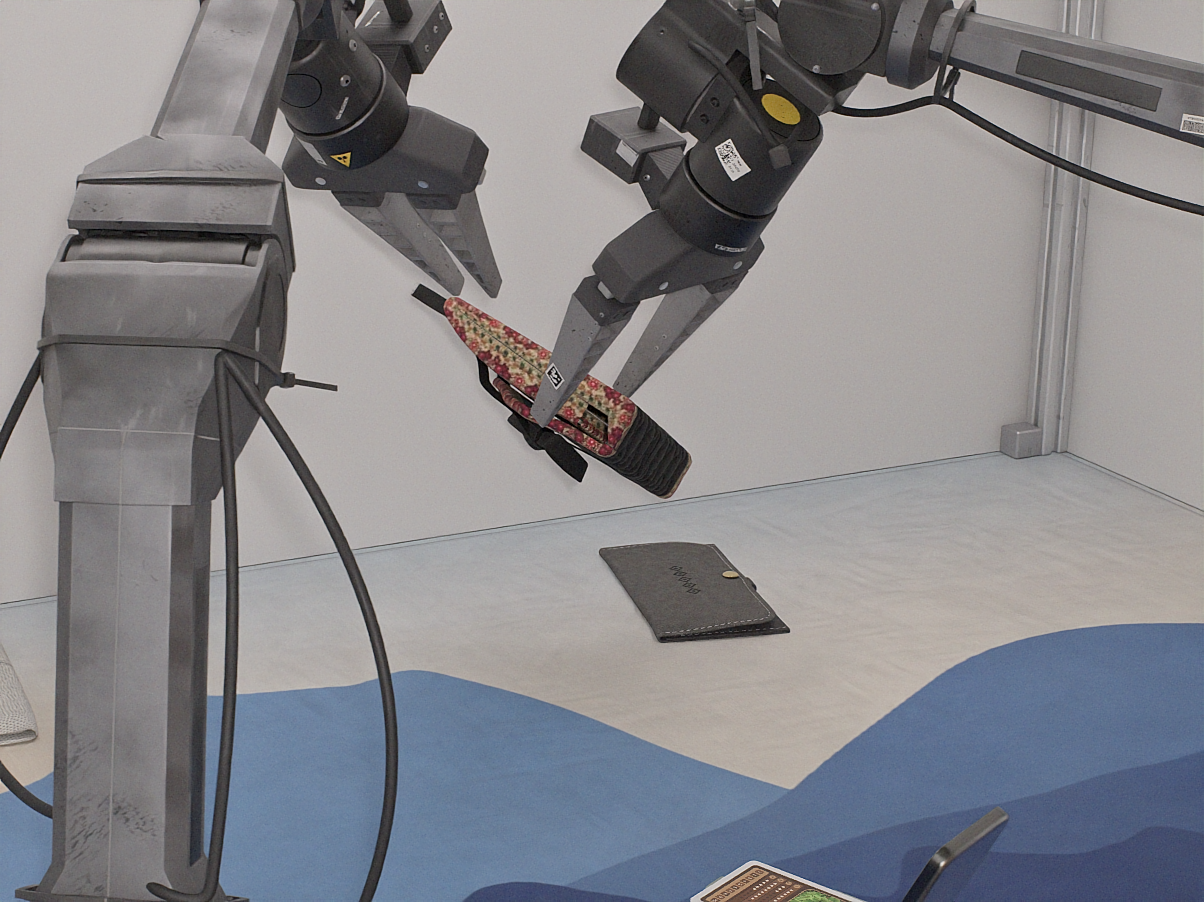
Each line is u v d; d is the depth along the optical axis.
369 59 1.125
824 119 1.895
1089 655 1.614
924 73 1.121
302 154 1.181
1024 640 1.640
